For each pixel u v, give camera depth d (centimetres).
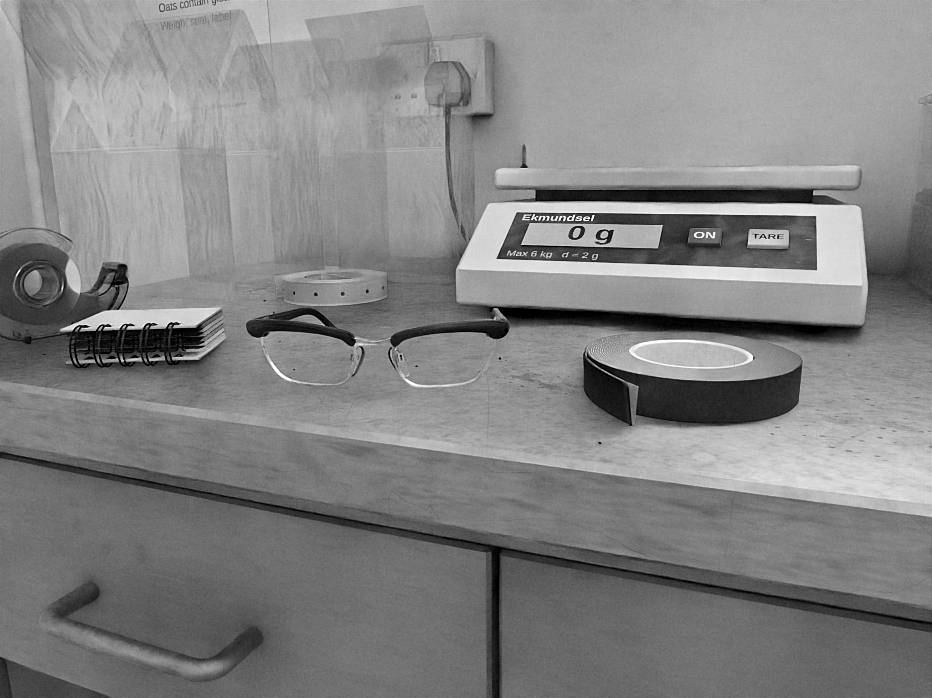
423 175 96.0
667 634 32.1
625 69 83.8
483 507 29.5
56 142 119.0
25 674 89.4
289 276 64.7
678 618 31.8
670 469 26.7
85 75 113.6
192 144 108.8
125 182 115.2
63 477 45.1
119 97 112.0
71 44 113.3
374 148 97.8
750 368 32.8
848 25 74.6
